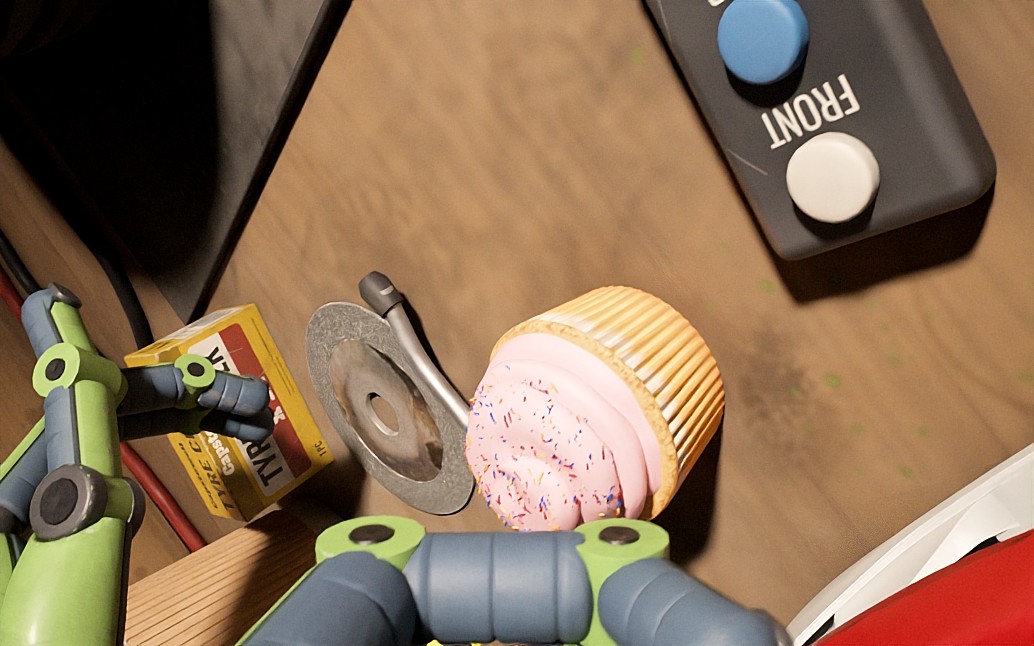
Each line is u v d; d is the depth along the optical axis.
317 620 0.106
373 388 0.358
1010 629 0.140
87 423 0.249
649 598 0.116
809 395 0.218
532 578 0.125
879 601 0.200
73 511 0.233
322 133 0.303
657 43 0.200
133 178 0.411
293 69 0.288
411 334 0.303
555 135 0.233
